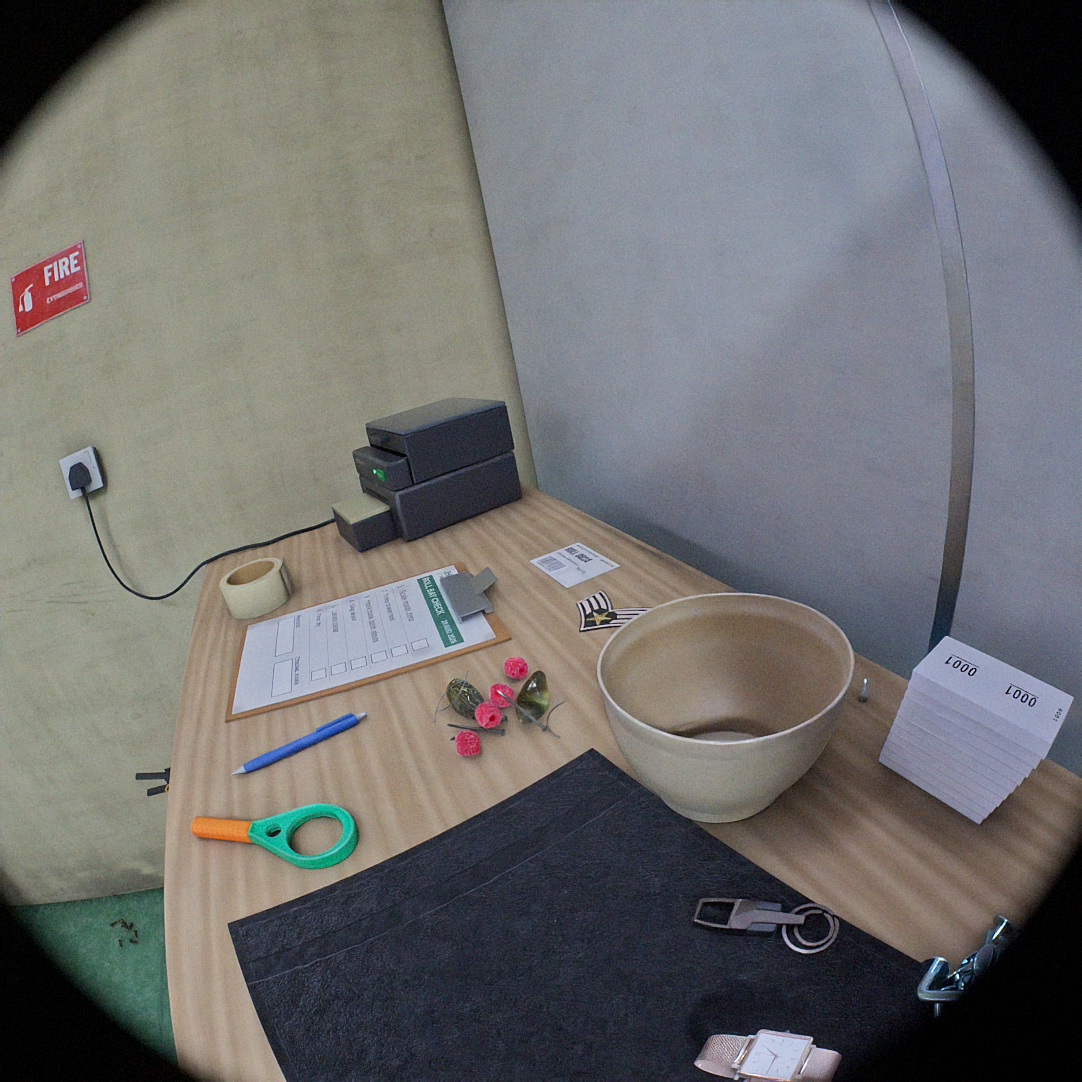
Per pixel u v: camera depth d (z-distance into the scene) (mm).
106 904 1099
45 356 833
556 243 918
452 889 321
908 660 516
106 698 1055
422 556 857
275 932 288
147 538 1033
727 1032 189
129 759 1106
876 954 200
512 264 1092
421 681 562
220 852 362
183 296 942
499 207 1054
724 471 736
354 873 344
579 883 312
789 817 322
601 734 448
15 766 952
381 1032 218
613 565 717
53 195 728
